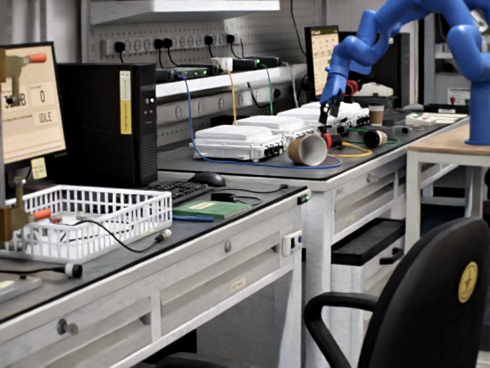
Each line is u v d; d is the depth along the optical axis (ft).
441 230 5.955
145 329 7.139
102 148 9.799
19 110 8.846
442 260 5.854
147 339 7.172
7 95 8.696
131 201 8.656
